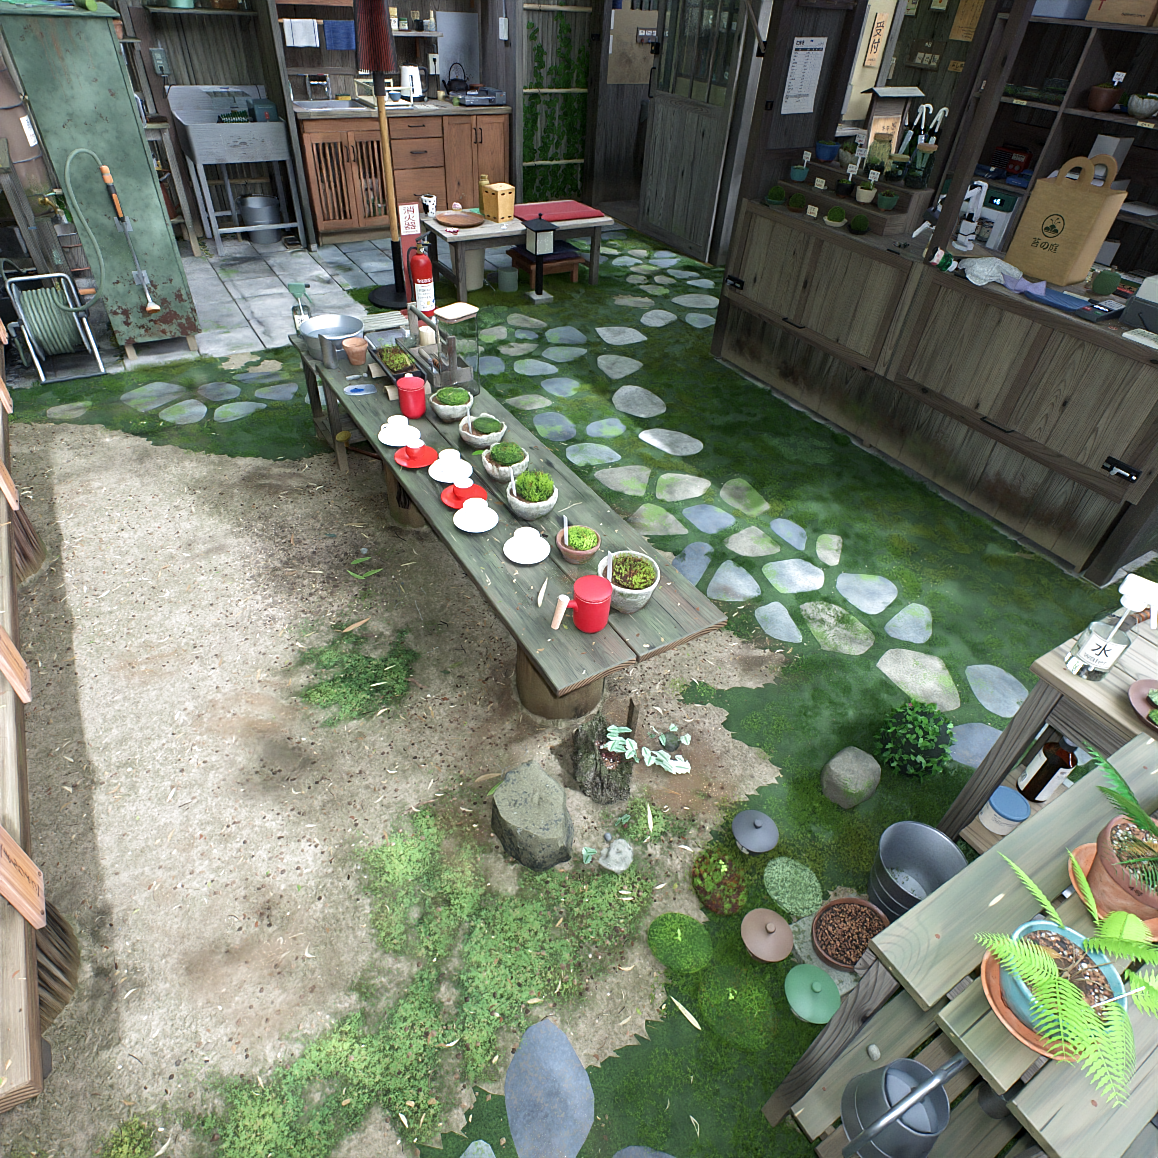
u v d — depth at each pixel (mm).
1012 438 2805
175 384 3531
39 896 991
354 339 2685
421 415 2397
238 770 1920
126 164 3227
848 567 2743
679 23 5006
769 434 3505
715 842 1842
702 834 1859
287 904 1662
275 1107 1369
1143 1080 801
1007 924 927
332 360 2627
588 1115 1388
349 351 2630
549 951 1616
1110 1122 769
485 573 1823
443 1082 1418
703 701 2195
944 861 1708
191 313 3703
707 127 5081
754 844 1766
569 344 4179
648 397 3725
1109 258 3909
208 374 3632
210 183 5162
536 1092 1411
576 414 3541
